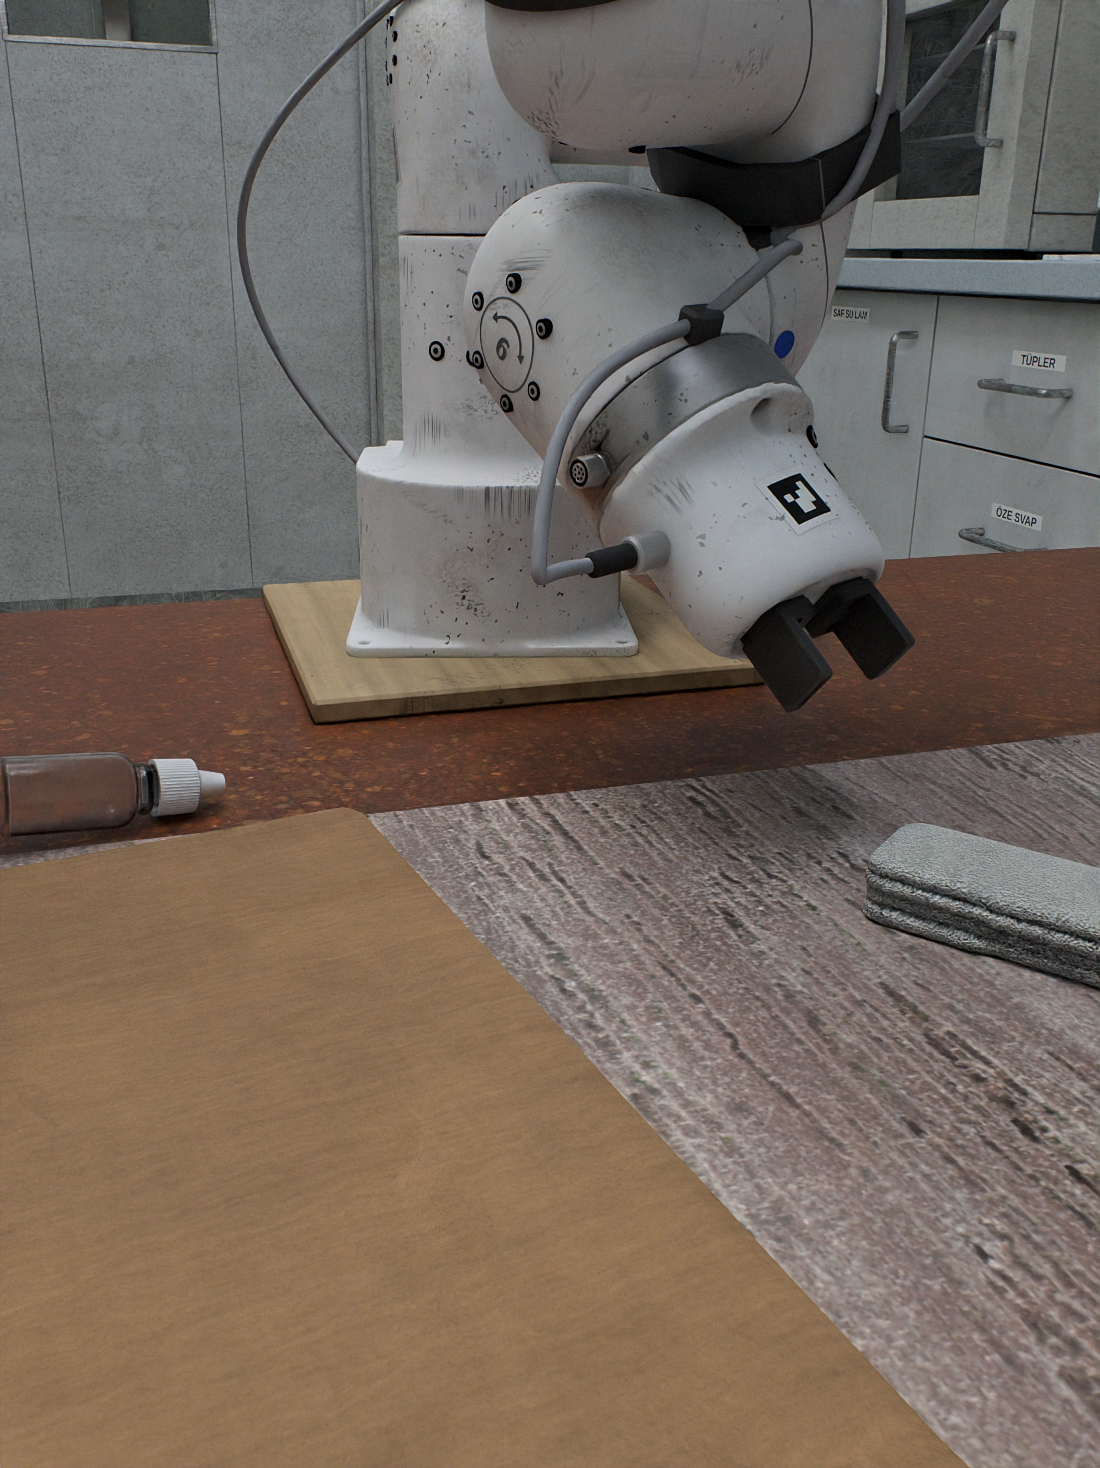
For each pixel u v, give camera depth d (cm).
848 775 46.6
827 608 38.7
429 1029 30.7
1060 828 42.5
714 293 38.9
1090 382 146.7
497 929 35.6
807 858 40.1
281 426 269.6
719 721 52.0
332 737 49.7
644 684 54.7
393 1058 29.6
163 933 34.8
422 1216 24.7
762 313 41.3
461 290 53.2
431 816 42.6
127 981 32.5
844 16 36.5
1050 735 51.1
